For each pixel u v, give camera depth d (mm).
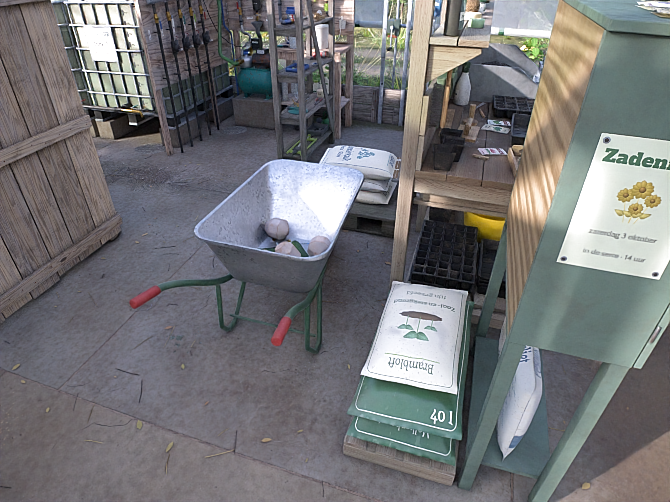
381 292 2477
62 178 2426
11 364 2028
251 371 2010
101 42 3892
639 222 847
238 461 1650
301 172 2377
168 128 4039
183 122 4301
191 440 1720
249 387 1936
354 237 2950
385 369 1504
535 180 1146
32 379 1957
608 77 732
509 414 1392
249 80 4535
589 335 1030
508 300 1233
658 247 862
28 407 1833
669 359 2053
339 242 2900
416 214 3207
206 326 2251
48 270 2411
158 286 1646
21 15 2022
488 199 1730
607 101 753
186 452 1678
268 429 1764
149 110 4096
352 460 1655
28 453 1659
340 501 1528
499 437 1478
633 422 1774
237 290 2491
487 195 1723
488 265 2253
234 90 5253
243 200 2186
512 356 1143
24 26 2048
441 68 1527
